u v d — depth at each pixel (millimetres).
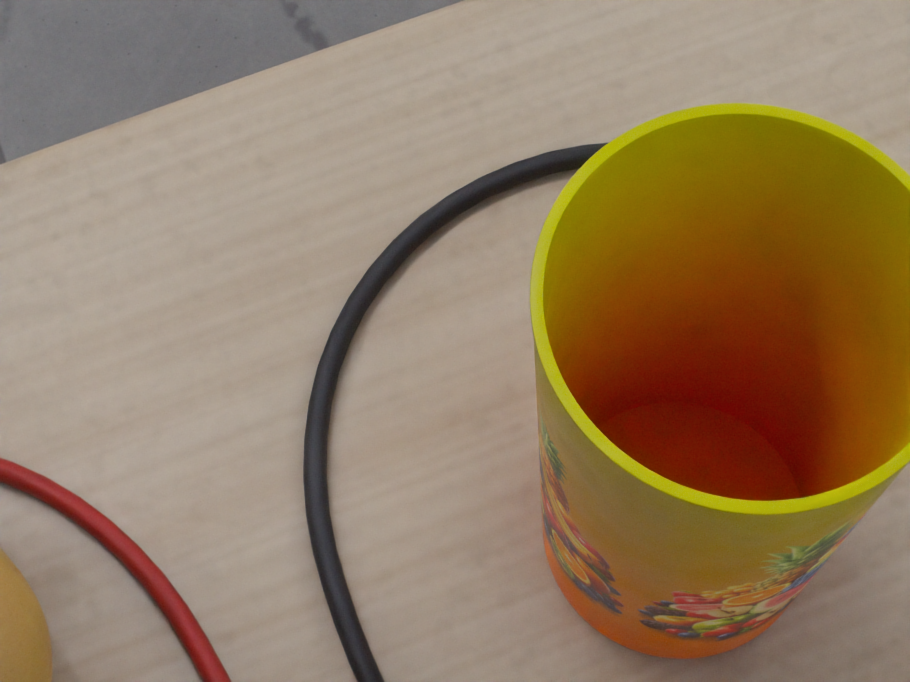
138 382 490
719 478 480
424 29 532
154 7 1593
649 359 465
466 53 529
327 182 513
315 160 516
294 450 484
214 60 1574
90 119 1551
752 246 420
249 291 501
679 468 481
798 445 470
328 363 487
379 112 522
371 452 484
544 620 468
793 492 479
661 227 411
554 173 515
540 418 394
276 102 523
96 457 482
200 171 514
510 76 527
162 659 462
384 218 509
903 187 373
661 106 524
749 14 536
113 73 1568
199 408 488
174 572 471
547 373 356
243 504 478
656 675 463
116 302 499
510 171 509
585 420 353
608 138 520
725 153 390
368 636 466
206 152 516
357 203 511
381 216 510
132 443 484
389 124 520
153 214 509
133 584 470
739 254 424
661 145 382
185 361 493
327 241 507
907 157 519
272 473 481
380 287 498
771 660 465
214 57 1575
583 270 404
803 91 526
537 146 518
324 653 464
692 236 418
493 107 523
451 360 494
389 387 491
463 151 517
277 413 488
